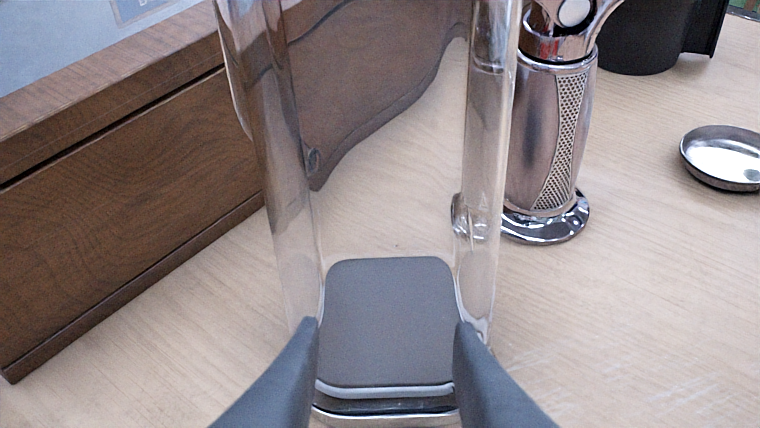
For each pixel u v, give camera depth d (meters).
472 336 0.147
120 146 0.341
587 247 0.403
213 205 0.405
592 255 0.399
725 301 0.372
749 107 0.493
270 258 0.407
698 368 0.343
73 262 0.348
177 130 0.363
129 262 0.375
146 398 0.343
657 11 0.489
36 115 0.306
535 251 0.403
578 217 0.412
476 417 0.122
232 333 0.369
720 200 0.427
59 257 0.340
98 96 0.321
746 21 0.578
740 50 0.547
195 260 0.408
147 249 0.381
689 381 0.338
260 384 0.121
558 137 0.367
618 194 0.434
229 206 0.415
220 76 0.370
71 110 0.313
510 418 0.113
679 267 0.390
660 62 0.520
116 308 0.381
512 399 0.119
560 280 0.386
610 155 0.462
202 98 0.367
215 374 0.351
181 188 0.381
